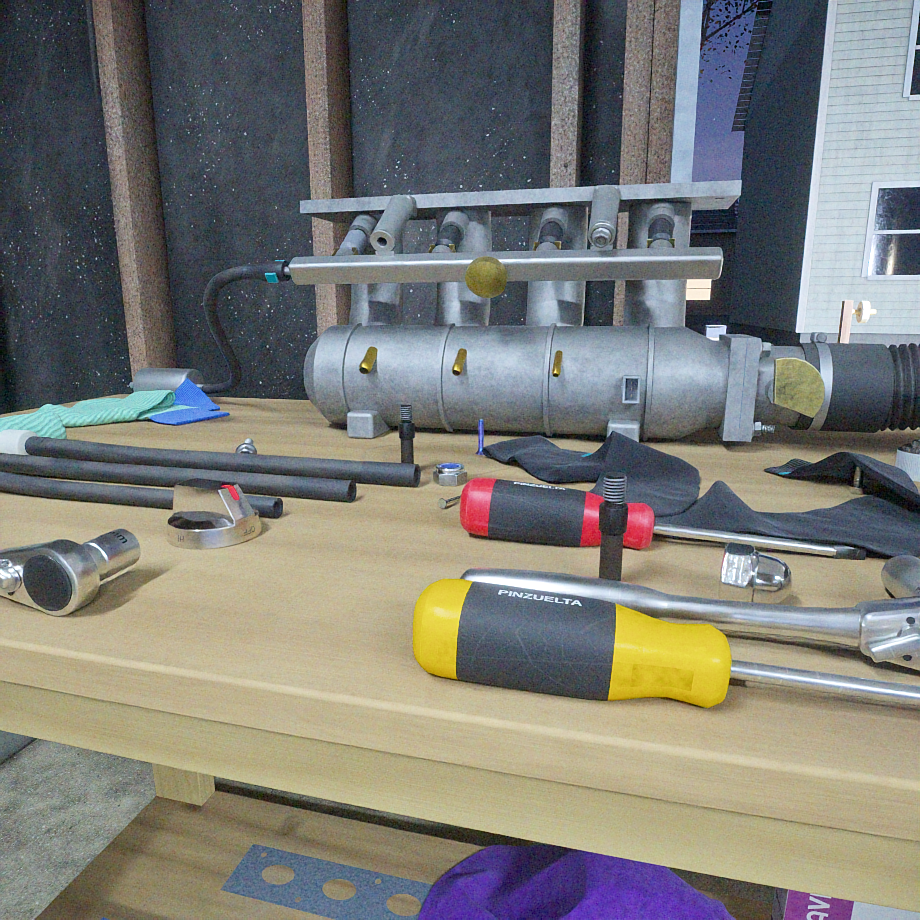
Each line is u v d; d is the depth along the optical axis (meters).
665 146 0.953
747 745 0.189
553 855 0.870
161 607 0.278
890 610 0.219
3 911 1.072
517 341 0.602
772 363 0.557
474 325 0.646
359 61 1.121
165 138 1.243
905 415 0.537
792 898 0.741
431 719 0.206
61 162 1.312
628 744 0.191
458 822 0.295
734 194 0.552
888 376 0.529
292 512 0.408
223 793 1.074
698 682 0.200
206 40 1.180
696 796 0.189
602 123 1.045
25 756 1.456
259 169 1.210
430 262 0.566
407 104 1.117
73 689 0.244
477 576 0.267
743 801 0.185
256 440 0.632
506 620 0.209
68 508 0.417
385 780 0.301
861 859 0.251
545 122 1.067
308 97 1.068
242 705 0.225
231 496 0.355
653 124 0.950
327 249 1.117
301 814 1.030
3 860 1.175
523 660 0.207
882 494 0.433
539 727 0.198
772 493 0.446
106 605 0.280
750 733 0.194
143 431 0.681
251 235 1.243
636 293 0.611
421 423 0.651
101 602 0.282
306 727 0.220
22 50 1.281
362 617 0.269
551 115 0.981
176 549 0.345
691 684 0.201
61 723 0.348
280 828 1.001
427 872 0.922
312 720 0.218
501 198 0.601
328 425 0.712
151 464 0.514
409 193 1.149
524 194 0.595
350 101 1.141
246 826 1.005
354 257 0.590
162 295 1.291
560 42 0.955
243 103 1.189
